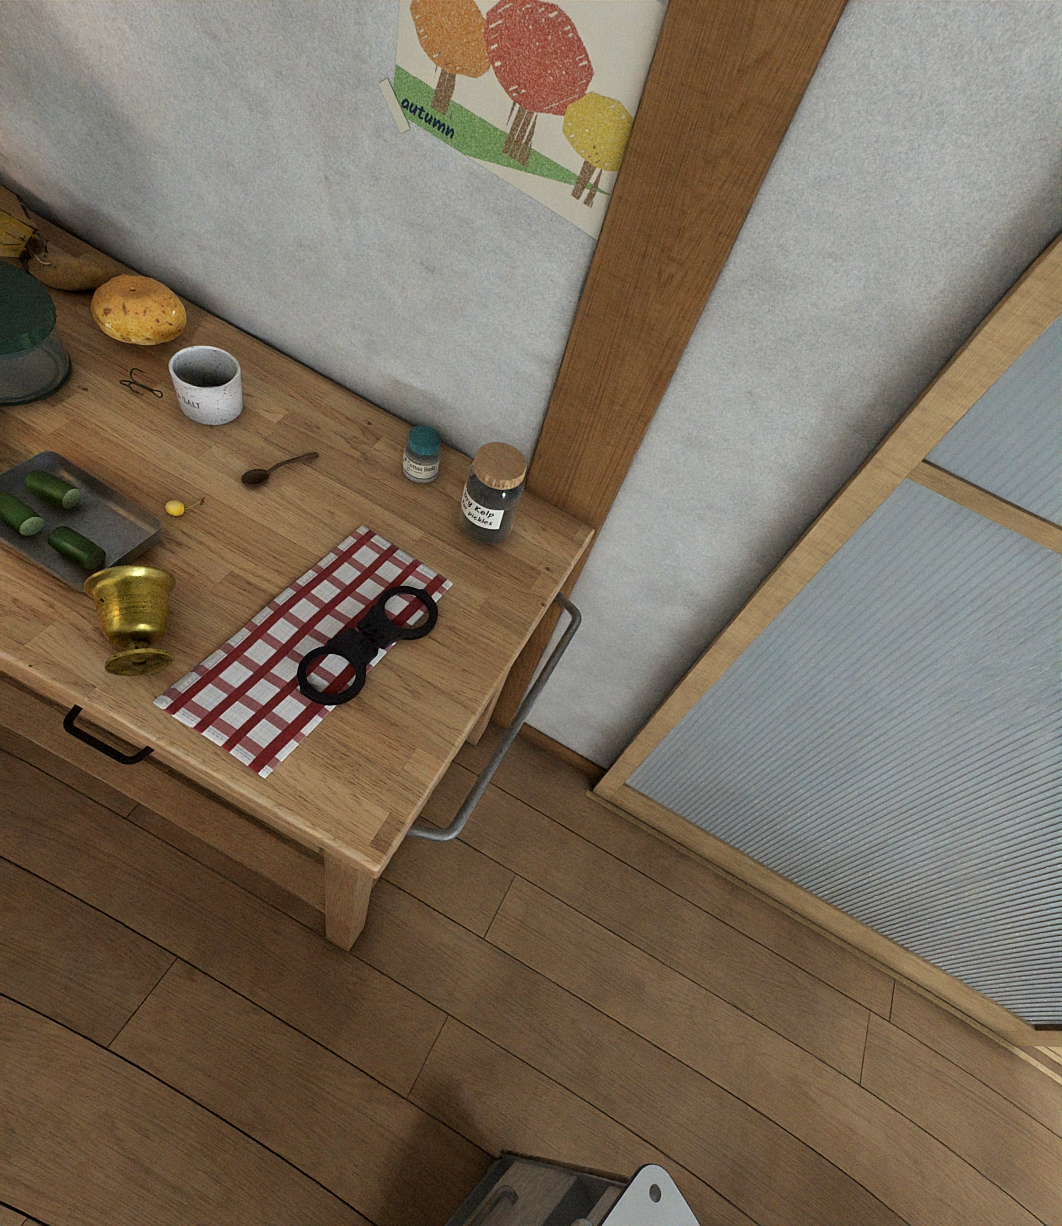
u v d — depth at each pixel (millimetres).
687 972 1687
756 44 702
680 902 1769
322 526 1103
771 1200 1503
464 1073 1484
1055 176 691
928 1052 1724
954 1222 1576
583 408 1069
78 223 1296
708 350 937
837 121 723
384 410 1266
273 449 1161
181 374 1139
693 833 1777
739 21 697
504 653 1056
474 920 1639
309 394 1243
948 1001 1788
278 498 1112
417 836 988
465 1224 1188
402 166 950
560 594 1260
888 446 880
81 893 1502
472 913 1646
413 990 1540
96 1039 1393
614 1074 1544
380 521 1134
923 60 675
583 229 897
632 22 741
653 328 936
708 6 700
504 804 1795
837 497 962
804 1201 1517
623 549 1254
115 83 1070
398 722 961
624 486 1154
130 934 1483
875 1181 1568
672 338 934
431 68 853
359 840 871
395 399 1247
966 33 658
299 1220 1330
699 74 735
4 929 1451
